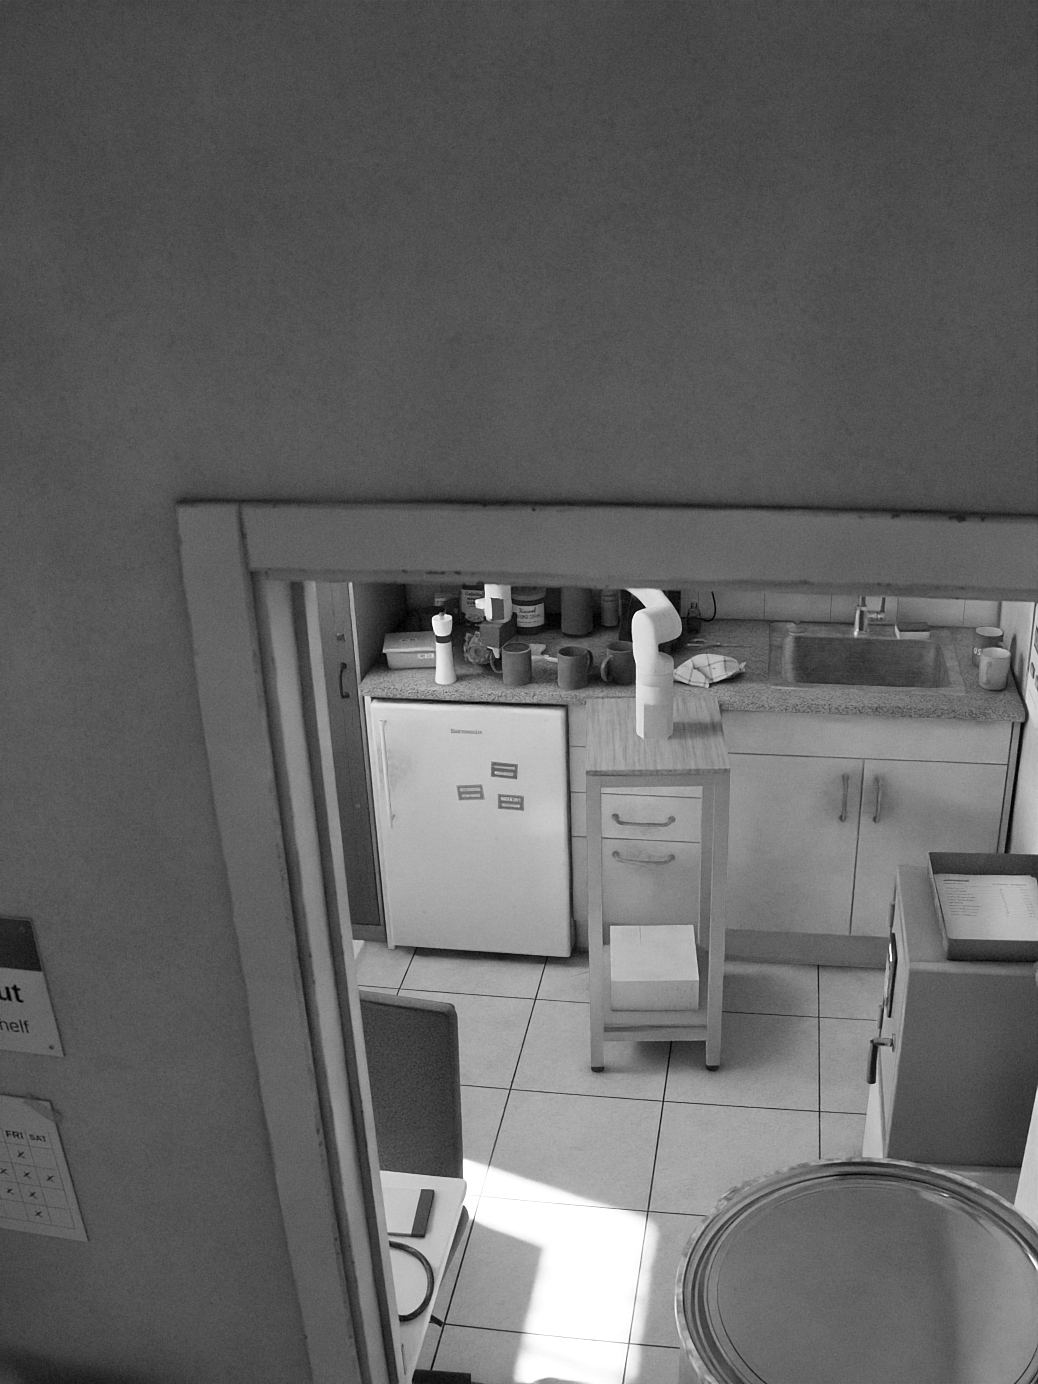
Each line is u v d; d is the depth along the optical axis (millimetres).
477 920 4185
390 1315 1595
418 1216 2291
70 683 1232
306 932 1301
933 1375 1766
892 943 2970
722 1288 1931
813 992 4051
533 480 1084
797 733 3804
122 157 1027
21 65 1008
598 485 1077
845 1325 1856
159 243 1051
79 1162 1492
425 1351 2917
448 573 1115
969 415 1006
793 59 924
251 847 1258
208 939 1326
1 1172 1519
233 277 1054
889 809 3854
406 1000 2599
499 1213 3295
